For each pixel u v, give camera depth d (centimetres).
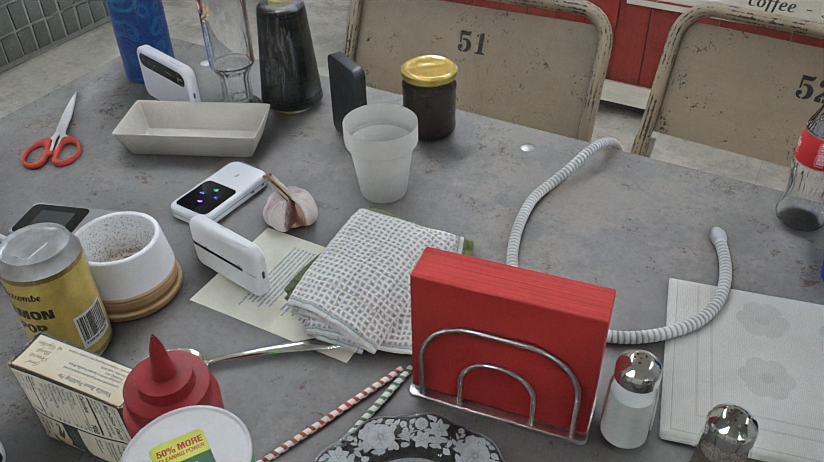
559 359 55.4
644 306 71.6
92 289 64.3
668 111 120.4
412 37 128.5
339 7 320.3
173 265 73.3
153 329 70.3
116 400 52.6
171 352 43.5
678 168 89.7
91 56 287.0
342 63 89.1
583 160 87.6
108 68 112.9
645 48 230.7
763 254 77.2
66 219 81.7
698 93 118.0
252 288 72.7
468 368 59.3
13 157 94.0
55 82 270.7
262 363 66.8
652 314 70.8
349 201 85.6
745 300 71.4
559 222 81.9
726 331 68.3
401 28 128.8
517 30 121.7
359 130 85.2
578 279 74.7
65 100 105.4
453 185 87.7
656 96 119.4
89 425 55.8
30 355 56.4
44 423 59.4
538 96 121.9
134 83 109.0
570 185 87.3
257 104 96.4
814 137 74.3
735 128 116.5
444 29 126.5
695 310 70.5
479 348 58.4
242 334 69.6
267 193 87.1
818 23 107.3
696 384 63.7
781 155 114.4
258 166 91.5
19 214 84.7
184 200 83.7
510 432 60.7
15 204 86.2
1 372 66.5
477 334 56.6
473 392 61.8
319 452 59.5
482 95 126.2
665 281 74.3
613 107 250.0
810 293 72.6
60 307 61.8
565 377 56.9
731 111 116.4
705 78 117.2
